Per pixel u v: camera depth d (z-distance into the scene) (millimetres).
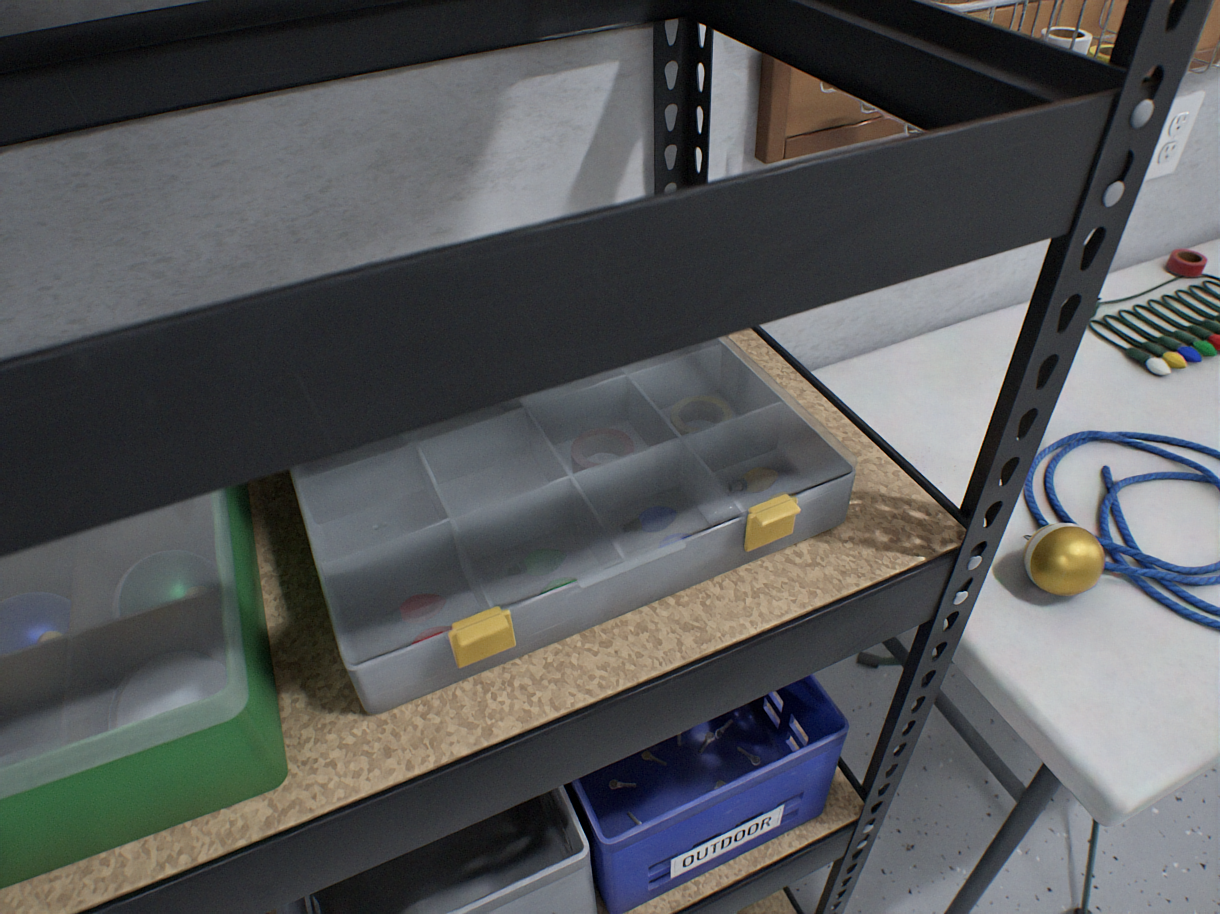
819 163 309
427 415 304
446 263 270
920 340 1074
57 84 554
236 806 449
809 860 836
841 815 847
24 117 557
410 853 832
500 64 683
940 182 339
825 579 548
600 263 295
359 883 812
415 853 832
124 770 397
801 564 559
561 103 725
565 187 777
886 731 786
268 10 576
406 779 459
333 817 442
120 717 422
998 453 489
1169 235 1235
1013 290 1155
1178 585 764
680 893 798
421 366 290
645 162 795
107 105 574
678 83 747
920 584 556
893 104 524
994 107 453
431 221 742
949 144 328
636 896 770
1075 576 721
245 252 690
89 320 670
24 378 236
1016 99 438
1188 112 1072
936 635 614
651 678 502
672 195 294
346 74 622
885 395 993
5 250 613
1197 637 720
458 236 762
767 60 769
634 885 750
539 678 502
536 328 300
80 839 416
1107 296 1134
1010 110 444
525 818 855
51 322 658
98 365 242
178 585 484
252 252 693
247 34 584
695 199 295
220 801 441
